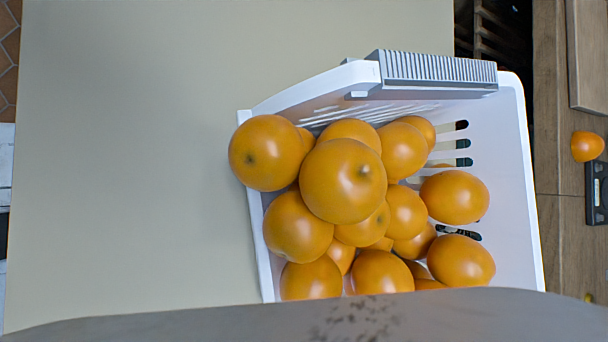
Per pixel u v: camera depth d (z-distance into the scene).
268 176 0.164
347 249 0.256
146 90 0.265
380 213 0.206
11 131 0.497
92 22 0.247
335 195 0.140
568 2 0.455
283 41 0.338
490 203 0.255
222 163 0.297
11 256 0.216
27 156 0.223
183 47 0.282
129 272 0.253
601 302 0.491
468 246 0.245
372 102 0.203
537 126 0.465
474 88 0.211
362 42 0.399
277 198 0.199
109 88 0.251
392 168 0.232
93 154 0.244
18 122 0.221
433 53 0.475
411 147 0.222
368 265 0.231
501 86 0.212
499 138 0.239
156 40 0.271
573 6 0.449
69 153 0.236
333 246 0.253
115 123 0.252
